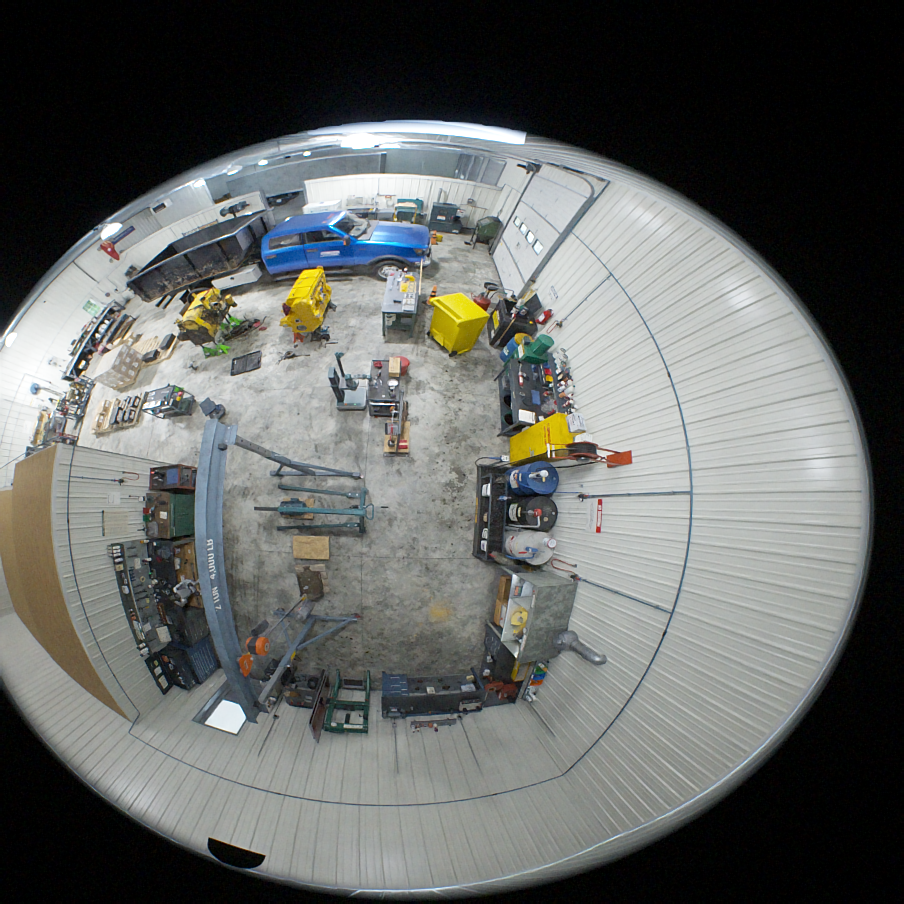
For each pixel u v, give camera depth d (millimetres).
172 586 3211
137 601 2642
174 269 1777
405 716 3589
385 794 1562
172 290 2473
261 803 872
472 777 1907
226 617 1567
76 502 1597
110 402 3383
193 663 3214
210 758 1427
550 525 3626
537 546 3616
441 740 2893
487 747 2603
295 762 1990
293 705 3455
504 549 4272
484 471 4533
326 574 4225
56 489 1195
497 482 3976
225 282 3066
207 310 2660
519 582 3713
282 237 2512
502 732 2973
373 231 2700
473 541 4548
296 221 1968
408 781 1875
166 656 2823
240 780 1210
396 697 3606
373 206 3006
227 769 1342
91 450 1771
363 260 3404
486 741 2777
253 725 2630
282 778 1549
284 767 1810
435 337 4158
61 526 1307
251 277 3201
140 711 1555
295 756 2125
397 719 3495
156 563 3170
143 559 2966
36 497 1037
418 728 3129
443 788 1703
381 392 3504
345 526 4162
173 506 3348
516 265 3368
